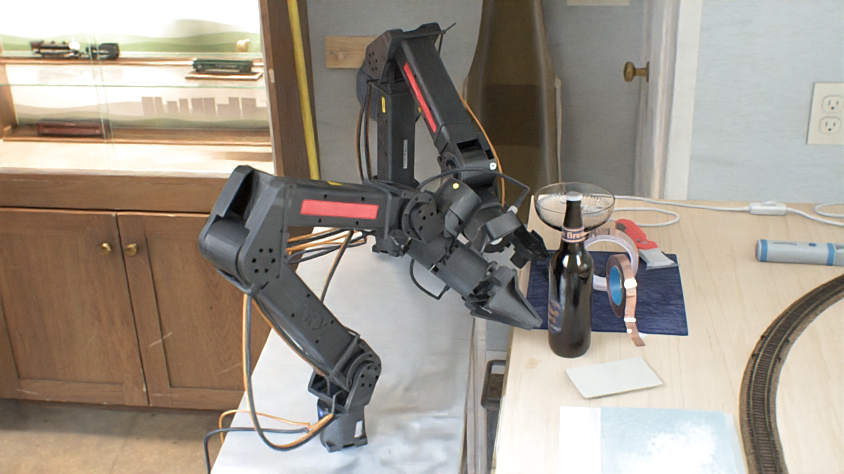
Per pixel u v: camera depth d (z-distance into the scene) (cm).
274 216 117.8
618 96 293.5
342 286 181.2
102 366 312.1
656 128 244.1
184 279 294.7
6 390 320.4
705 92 188.1
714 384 143.4
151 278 295.2
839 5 178.4
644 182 285.1
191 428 317.1
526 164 305.4
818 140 188.4
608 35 286.5
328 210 125.6
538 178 304.7
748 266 173.0
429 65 163.8
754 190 194.7
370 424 145.5
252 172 122.4
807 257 171.9
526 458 130.6
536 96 295.9
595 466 128.0
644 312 160.3
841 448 130.1
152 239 290.6
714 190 195.8
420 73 162.7
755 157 191.9
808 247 171.9
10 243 297.9
